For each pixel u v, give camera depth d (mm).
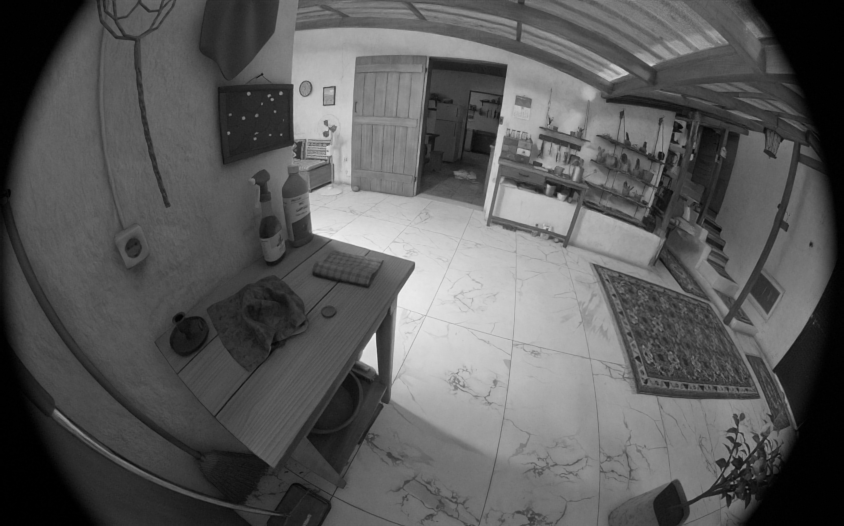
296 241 710
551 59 1828
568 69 1815
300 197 660
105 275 220
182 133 330
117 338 245
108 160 180
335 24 2251
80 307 157
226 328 425
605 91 1765
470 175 4784
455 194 3898
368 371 985
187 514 216
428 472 818
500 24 1689
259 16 325
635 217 2559
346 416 837
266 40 379
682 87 846
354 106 3016
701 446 573
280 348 420
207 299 483
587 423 974
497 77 5129
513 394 1172
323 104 3287
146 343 322
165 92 248
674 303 1897
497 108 7836
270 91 498
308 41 2790
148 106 226
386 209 3107
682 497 286
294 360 404
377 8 1910
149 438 275
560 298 1904
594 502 590
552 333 1565
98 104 117
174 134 312
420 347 1421
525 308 1776
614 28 850
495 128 8248
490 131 8370
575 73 1807
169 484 139
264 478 659
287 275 607
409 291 1841
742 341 1219
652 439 777
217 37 262
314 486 694
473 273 2108
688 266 2699
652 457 682
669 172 3239
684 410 855
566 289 2018
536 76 2263
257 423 287
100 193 185
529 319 1678
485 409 1099
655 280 2307
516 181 3013
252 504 538
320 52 2859
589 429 941
